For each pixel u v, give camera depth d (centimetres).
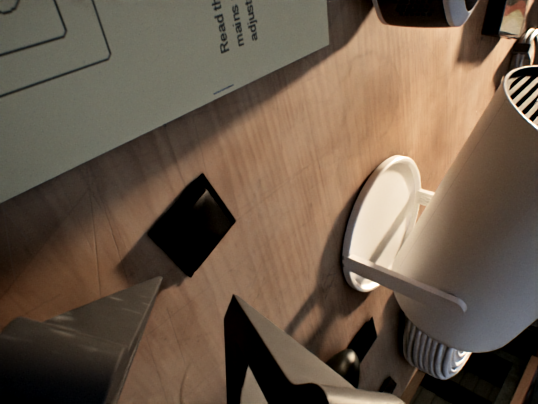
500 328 28.5
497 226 23.9
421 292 29.0
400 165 35.2
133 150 17.2
